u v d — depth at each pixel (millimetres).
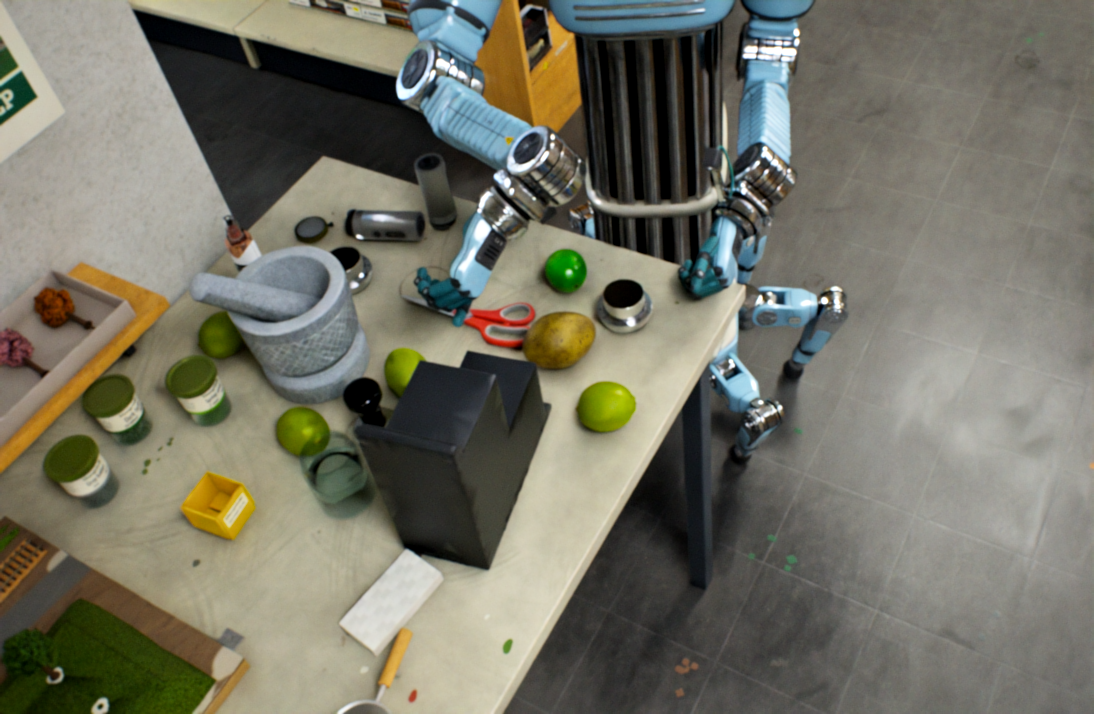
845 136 2767
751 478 2107
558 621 1954
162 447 1313
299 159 3000
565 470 1214
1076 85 2786
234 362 1395
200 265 1521
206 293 1146
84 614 1116
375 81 3070
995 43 2950
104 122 1300
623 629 1927
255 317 1233
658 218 1763
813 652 1854
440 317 1402
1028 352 2228
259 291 1211
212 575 1180
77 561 1186
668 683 1850
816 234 2540
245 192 2930
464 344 1365
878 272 2433
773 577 1959
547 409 1256
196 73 3371
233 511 1193
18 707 1041
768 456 2137
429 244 1501
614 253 1442
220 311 1382
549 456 1230
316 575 1163
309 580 1160
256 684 1086
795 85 2938
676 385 1276
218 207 1517
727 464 2136
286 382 1303
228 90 3282
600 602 1969
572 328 1274
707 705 1815
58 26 1204
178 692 1044
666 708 1821
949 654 1821
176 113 1396
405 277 1462
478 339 1367
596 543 1155
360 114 3108
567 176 1114
